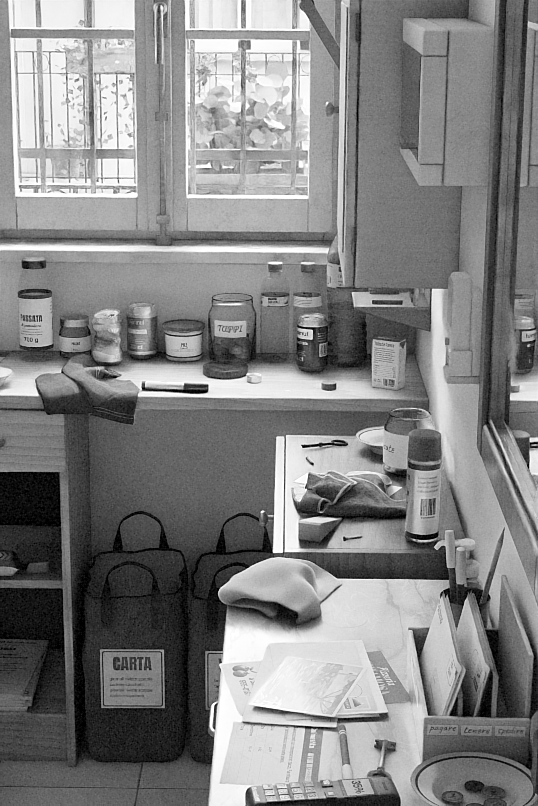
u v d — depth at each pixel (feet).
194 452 11.922
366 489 8.405
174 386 10.632
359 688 6.435
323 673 6.565
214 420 11.856
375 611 7.255
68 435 10.736
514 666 6.074
